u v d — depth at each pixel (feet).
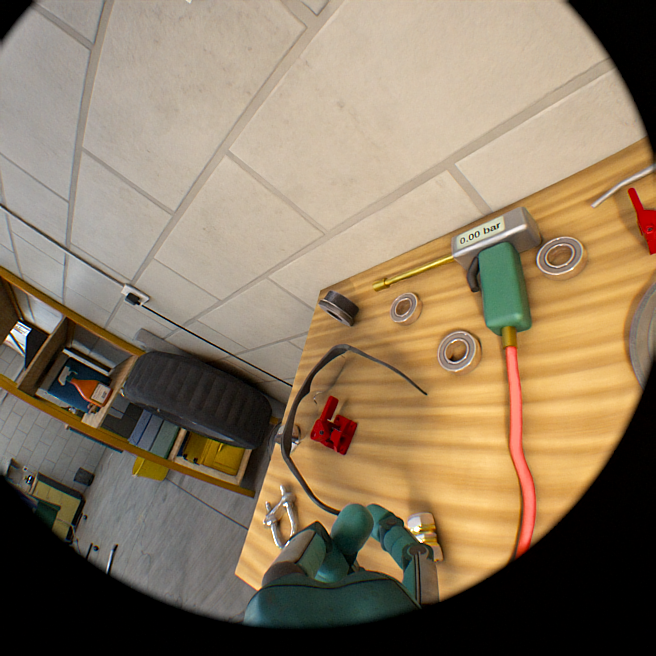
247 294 2.655
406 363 1.300
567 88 0.938
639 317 0.684
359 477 1.144
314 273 2.148
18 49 1.382
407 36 0.988
